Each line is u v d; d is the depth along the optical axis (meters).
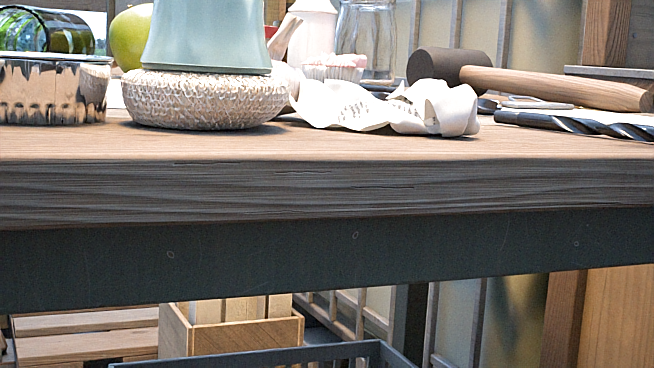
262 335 1.611
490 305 1.328
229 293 0.378
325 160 0.350
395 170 0.366
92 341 1.855
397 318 1.291
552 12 1.224
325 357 1.146
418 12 1.491
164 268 0.363
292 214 0.348
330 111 0.500
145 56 0.421
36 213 0.303
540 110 0.739
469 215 0.429
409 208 0.372
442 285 1.459
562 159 0.406
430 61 0.954
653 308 1.031
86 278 0.349
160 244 0.360
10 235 0.332
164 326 1.721
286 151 0.353
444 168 0.377
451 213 0.384
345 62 0.812
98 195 0.312
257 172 0.338
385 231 0.409
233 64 0.410
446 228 0.424
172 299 0.367
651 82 0.991
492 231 0.437
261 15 0.431
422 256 0.421
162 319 1.738
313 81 0.511
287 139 0.402
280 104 0.435
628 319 1.071
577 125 0.534
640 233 0.486
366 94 0.539
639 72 1.007
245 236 0.377
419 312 1.274
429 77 0.957
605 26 1.103
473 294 1.369
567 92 0.823
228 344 1.583
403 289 1.272
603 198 0.423
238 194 0.336
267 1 2.135
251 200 0.339
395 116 0.456
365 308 1.708
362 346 1.167
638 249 0.487
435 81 0.478
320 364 1.145
